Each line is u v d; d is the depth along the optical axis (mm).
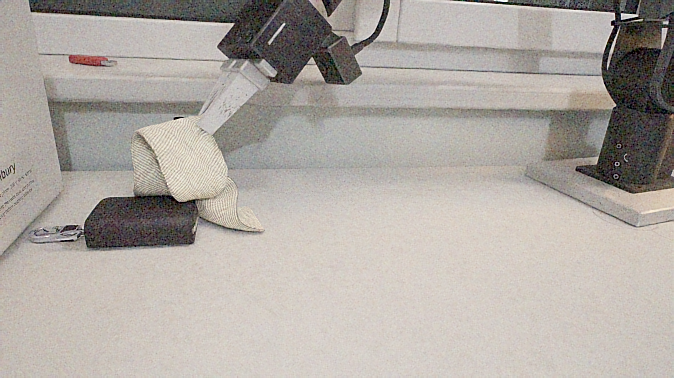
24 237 363
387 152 596
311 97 517
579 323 304
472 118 604
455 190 521
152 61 580
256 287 319
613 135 519
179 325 277
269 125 549
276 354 259
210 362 251
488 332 289
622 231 445
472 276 351
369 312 301
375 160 597
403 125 586
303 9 370
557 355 273
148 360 249
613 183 517
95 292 302
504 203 494
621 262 387
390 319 295
